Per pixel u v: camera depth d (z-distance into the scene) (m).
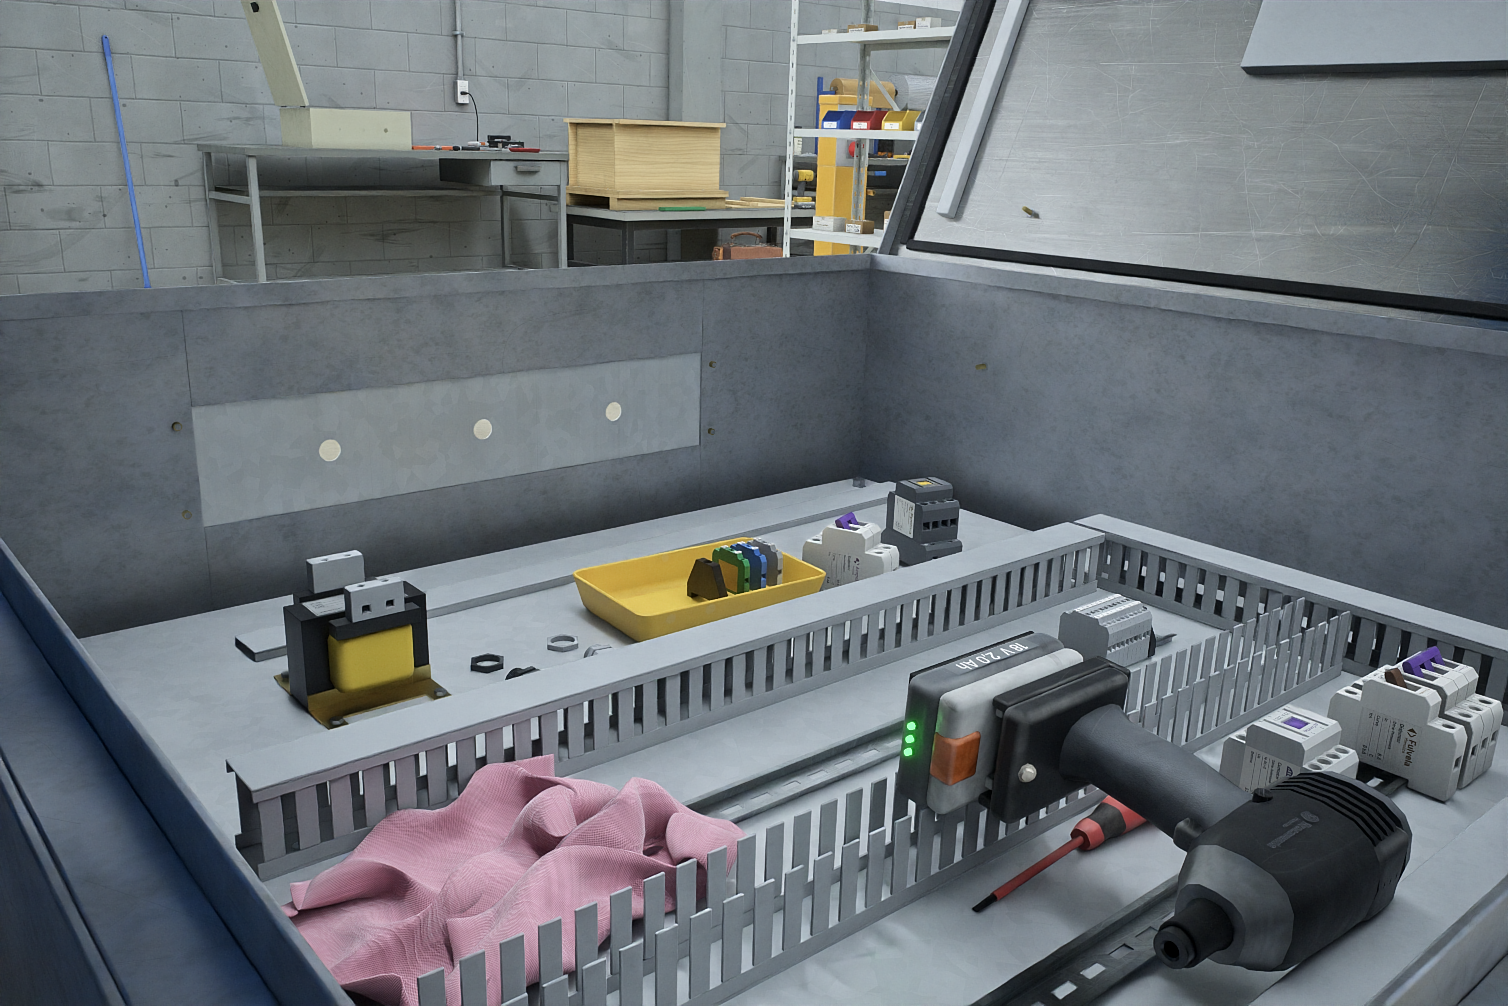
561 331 1.287
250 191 5.613
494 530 1.293
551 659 1.001
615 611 1.045
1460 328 1.018
